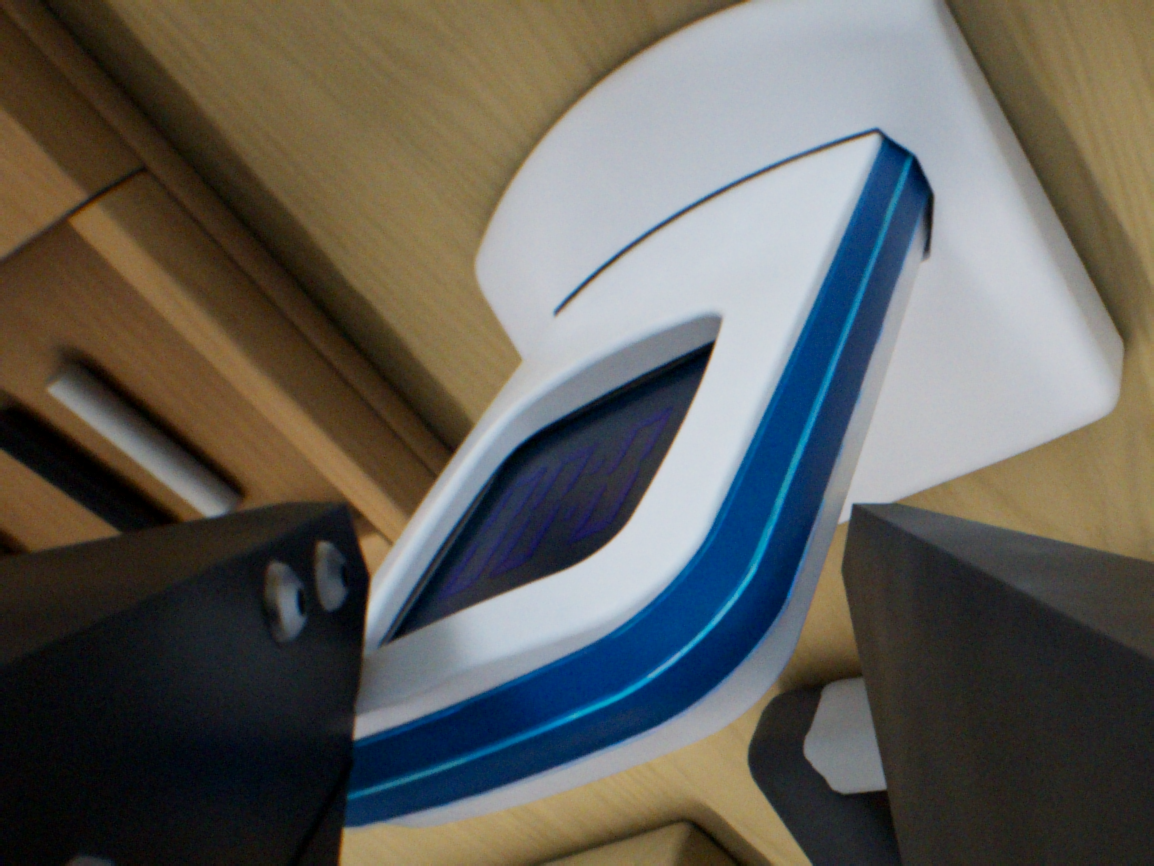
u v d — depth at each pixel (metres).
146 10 0.165
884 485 0.189
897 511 0.115
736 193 0.157
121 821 0.056
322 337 0.195
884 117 0.151
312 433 0.190
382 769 0.107
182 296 0.174
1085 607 0.067
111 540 0.079
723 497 0.101
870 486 0.190
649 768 0.280
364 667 0.110
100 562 0.070
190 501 0.213
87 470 0.216
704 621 0.095
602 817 0.297
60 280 0.190
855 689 0.238
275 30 0.165
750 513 0.102
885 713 0.112
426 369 0.203
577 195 0.166
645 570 0.096
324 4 0.161
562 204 0.167
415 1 0.159
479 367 0.202
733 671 0.100
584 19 0.159
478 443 0.143
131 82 0.172
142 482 0.220
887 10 0.146
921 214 0.158
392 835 0.315
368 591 0.113
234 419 0.207
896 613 0.105
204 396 0.204
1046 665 0.068
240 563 0.076
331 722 0.096
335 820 0.096
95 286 0.190
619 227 0.166
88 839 0.052
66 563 0.070
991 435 0.179
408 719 0.104
